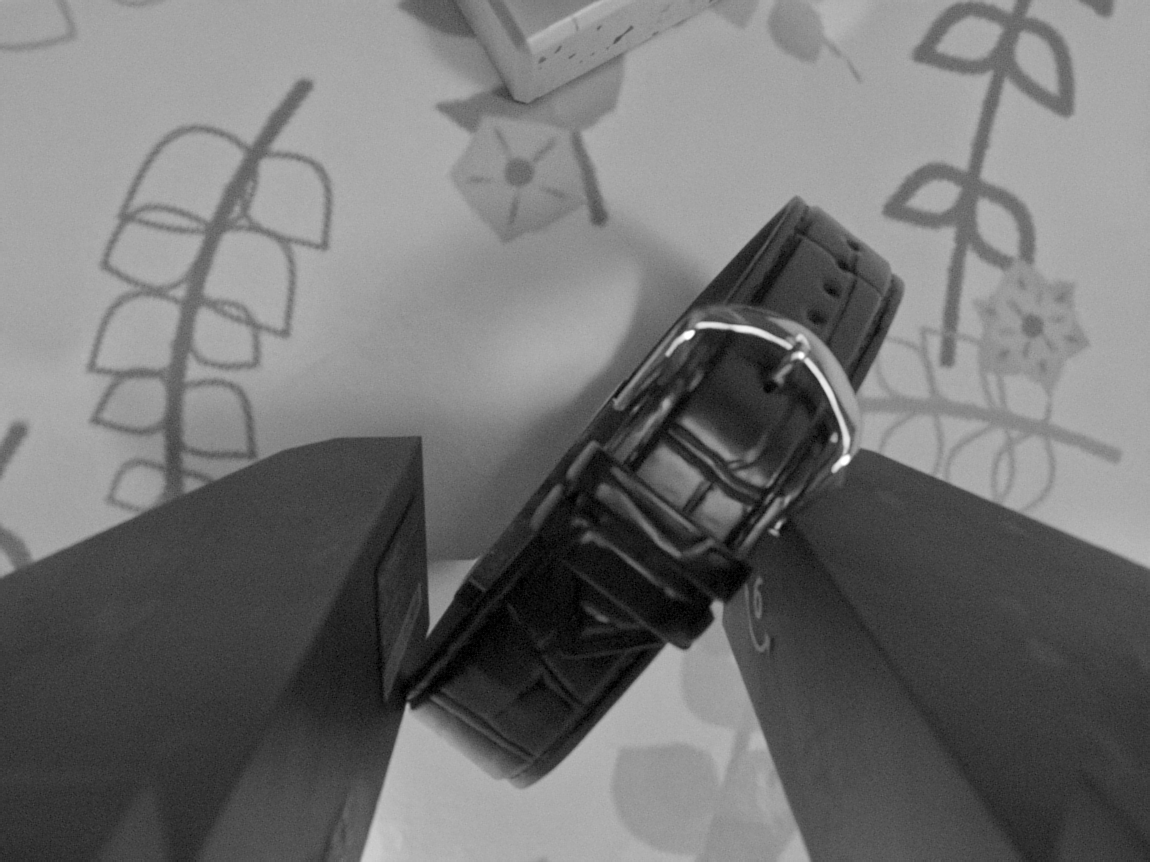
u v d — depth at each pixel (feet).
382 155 0.424
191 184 0.415
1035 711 0.168
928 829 0.164
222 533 0.252
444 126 0.428
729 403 0.259
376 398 0.416
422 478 0.349
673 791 0.415
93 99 0.414
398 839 0.403
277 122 0.421
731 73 0.442
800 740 0.251
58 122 0.412
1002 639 0.194
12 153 0.409
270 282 0.415
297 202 0.419
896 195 0.445
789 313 0.276
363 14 0.428
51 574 0.226
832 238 0.304
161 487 0.405
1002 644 0.192
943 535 0.252
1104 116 0.458
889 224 0.444
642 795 0.414
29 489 0.400
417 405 0.417
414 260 0.422
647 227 0.433
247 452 0.409
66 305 0.407
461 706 0.285
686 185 0.436
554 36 0.380
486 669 0.277
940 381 0.440
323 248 0.419
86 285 0.408
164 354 0.409
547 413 0.422
